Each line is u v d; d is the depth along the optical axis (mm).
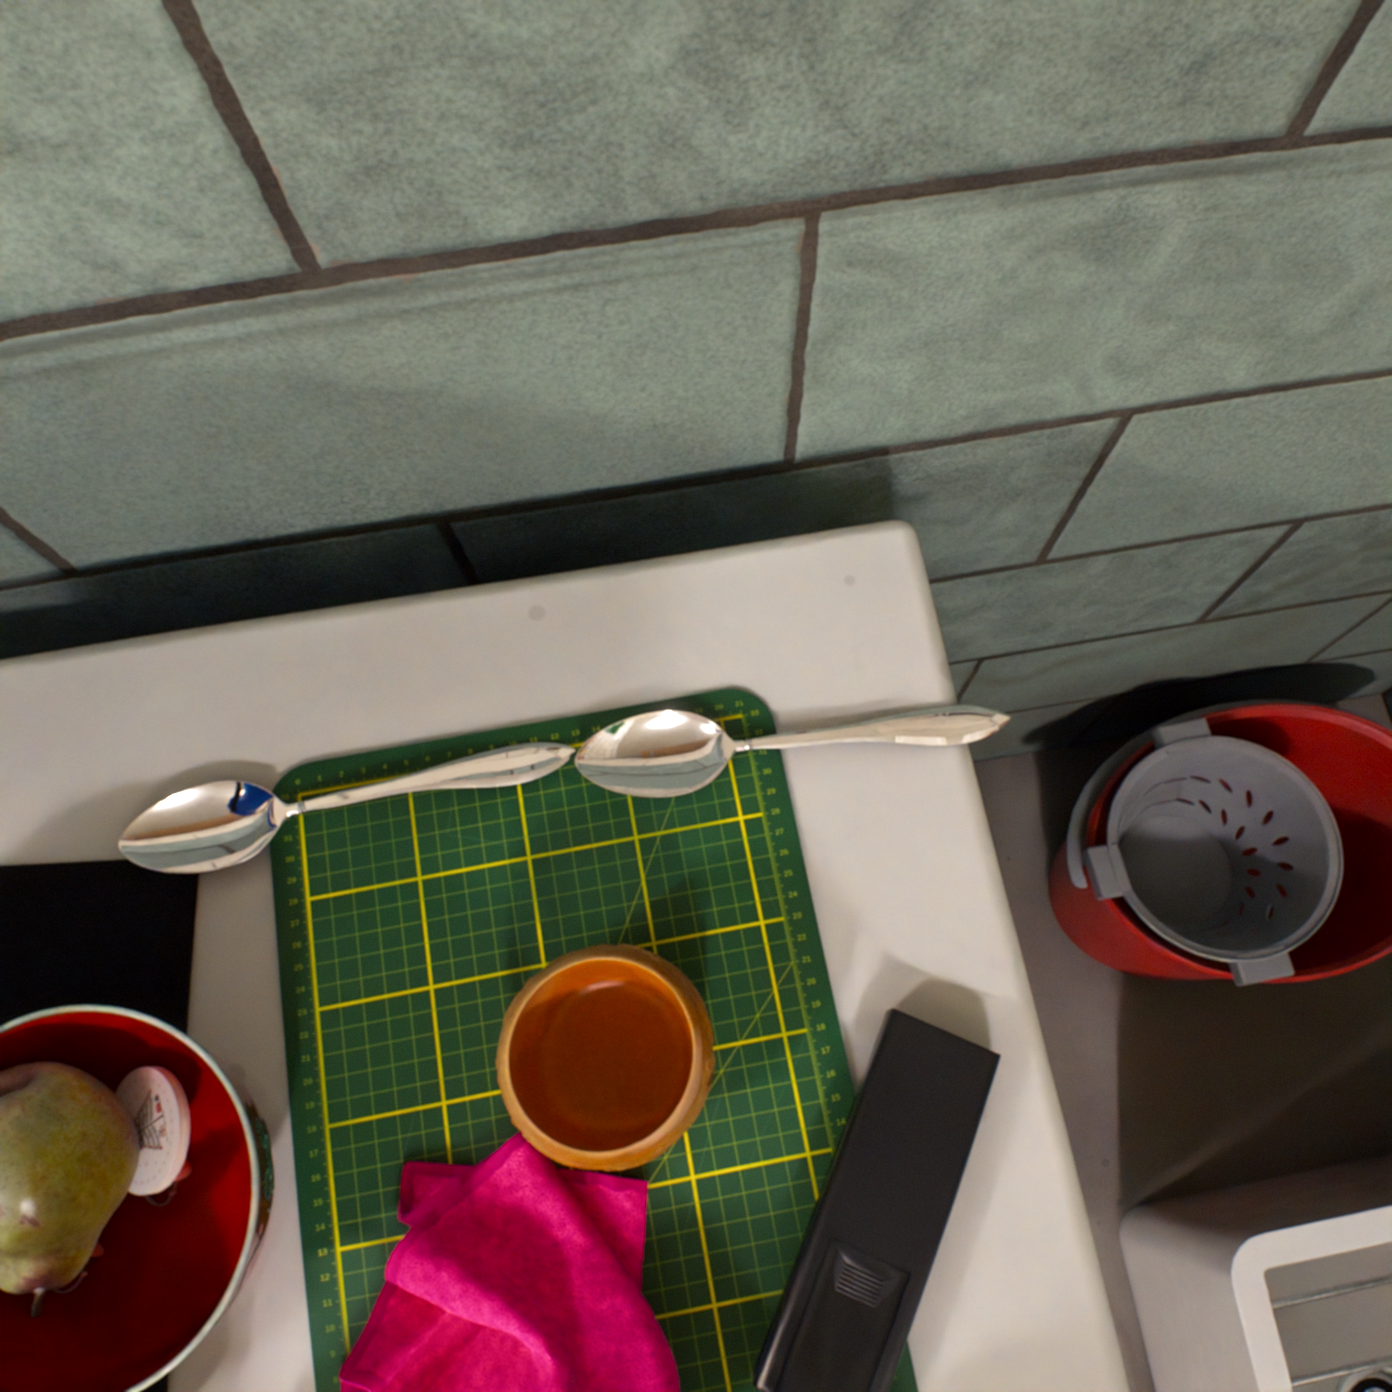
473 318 490
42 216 397
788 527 725
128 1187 444
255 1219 417
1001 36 397
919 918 521
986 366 593
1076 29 399
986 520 768
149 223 410
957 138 440
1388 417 725
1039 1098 499
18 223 398
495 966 513
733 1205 484
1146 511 800
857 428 627
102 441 526
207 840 530
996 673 1097
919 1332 473
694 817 532
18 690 553
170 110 367
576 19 363
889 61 400
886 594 566
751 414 596
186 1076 479
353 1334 471
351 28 352
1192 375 637
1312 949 1242
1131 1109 1317
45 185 385
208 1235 467
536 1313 438
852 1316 452
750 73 395
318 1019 507
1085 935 1297
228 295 453
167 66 352
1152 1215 1212
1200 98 439
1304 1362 1214
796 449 637
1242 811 1199
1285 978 1095
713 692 549
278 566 664
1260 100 445
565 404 560
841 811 535
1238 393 665
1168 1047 1336
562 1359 428
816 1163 489
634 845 528
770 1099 496
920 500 722
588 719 546
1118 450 706
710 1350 469
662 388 561
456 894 522
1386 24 418
